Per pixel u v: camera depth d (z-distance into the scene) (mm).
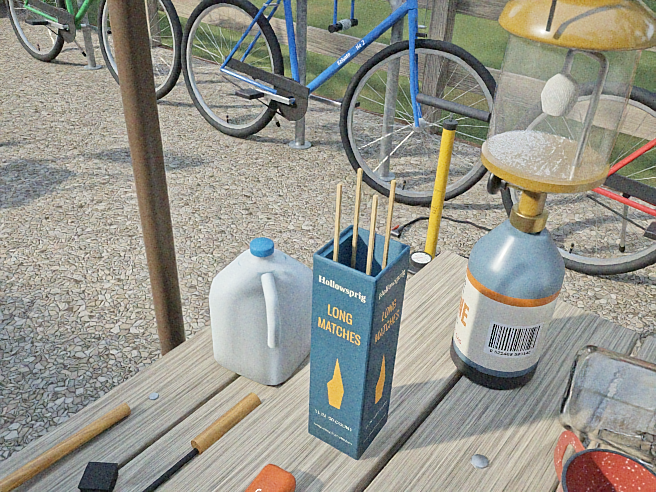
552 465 593
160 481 893
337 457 591
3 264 2084
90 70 3843
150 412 1014
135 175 1148
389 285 495
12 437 1490
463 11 2868
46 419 1540
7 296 1942
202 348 1147
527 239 596
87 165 2735
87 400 1597
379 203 2546
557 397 668
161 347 1392
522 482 576
